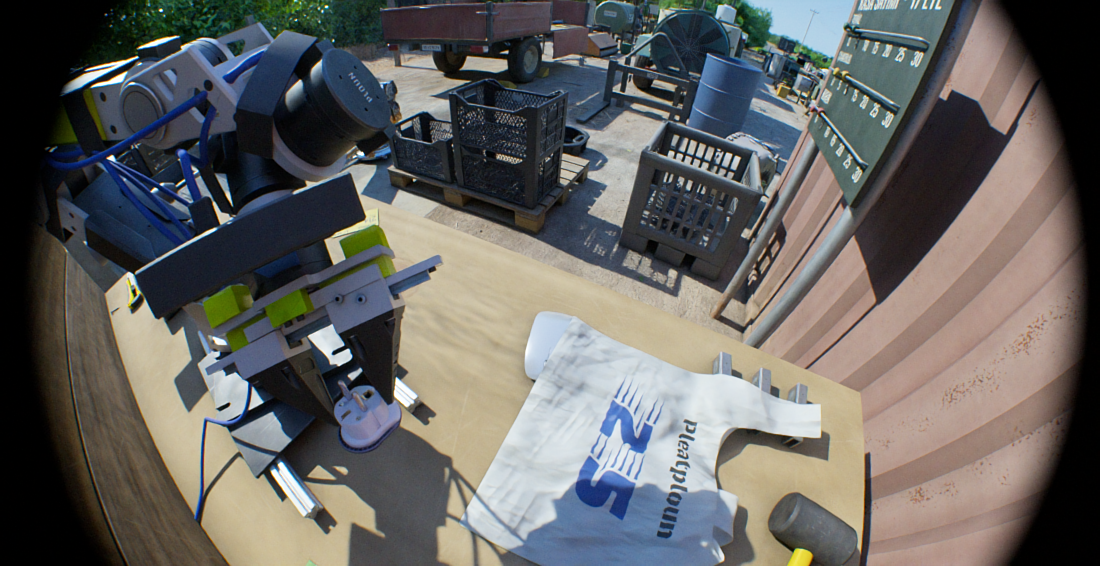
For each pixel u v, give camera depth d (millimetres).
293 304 169
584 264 1795
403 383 370
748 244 2058
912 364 466
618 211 2148
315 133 153
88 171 129
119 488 138
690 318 1600
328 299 184
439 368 409
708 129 3034
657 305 1641
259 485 273
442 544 274
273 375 178
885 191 714
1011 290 260
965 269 354
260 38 140
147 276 91
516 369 418
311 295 181
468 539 281
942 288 407
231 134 152
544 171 1778
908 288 512
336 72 143
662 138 1864
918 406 387
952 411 307
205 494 245
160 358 343
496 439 356
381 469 317
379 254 194
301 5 5879
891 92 412
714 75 2672
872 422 493
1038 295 192
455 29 2954
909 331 481
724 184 1396
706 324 1580
